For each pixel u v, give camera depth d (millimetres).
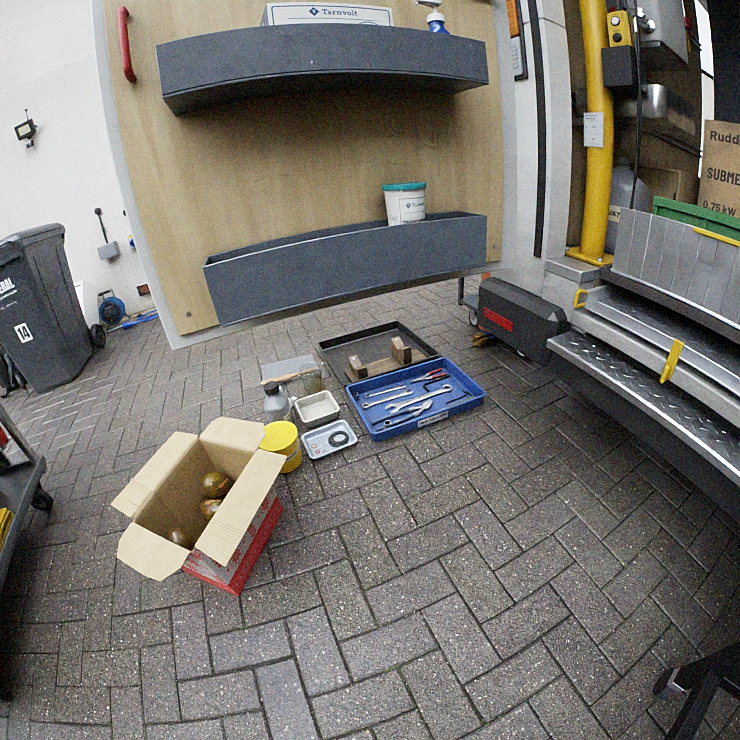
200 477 837
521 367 1359
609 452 907
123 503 629
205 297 536
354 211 555
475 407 1187
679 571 524
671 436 487
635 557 605
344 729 422
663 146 840
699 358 458
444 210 611
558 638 507
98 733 334
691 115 452
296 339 1809
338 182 519
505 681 461
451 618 604
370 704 465
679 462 472
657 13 335
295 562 765
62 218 2044
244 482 686
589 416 1054
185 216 458
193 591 693
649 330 563
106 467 1088
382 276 543
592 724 328
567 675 436
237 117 408
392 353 1489
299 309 622
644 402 523
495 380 1306
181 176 424
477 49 367
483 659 512
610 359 651
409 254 540
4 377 1711
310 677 520
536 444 996
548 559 672
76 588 653
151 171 401
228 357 1734
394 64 355
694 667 263
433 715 431
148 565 516
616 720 314
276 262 470
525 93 588
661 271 533
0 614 510
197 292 526
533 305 803
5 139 1435
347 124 470
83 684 427
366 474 994
